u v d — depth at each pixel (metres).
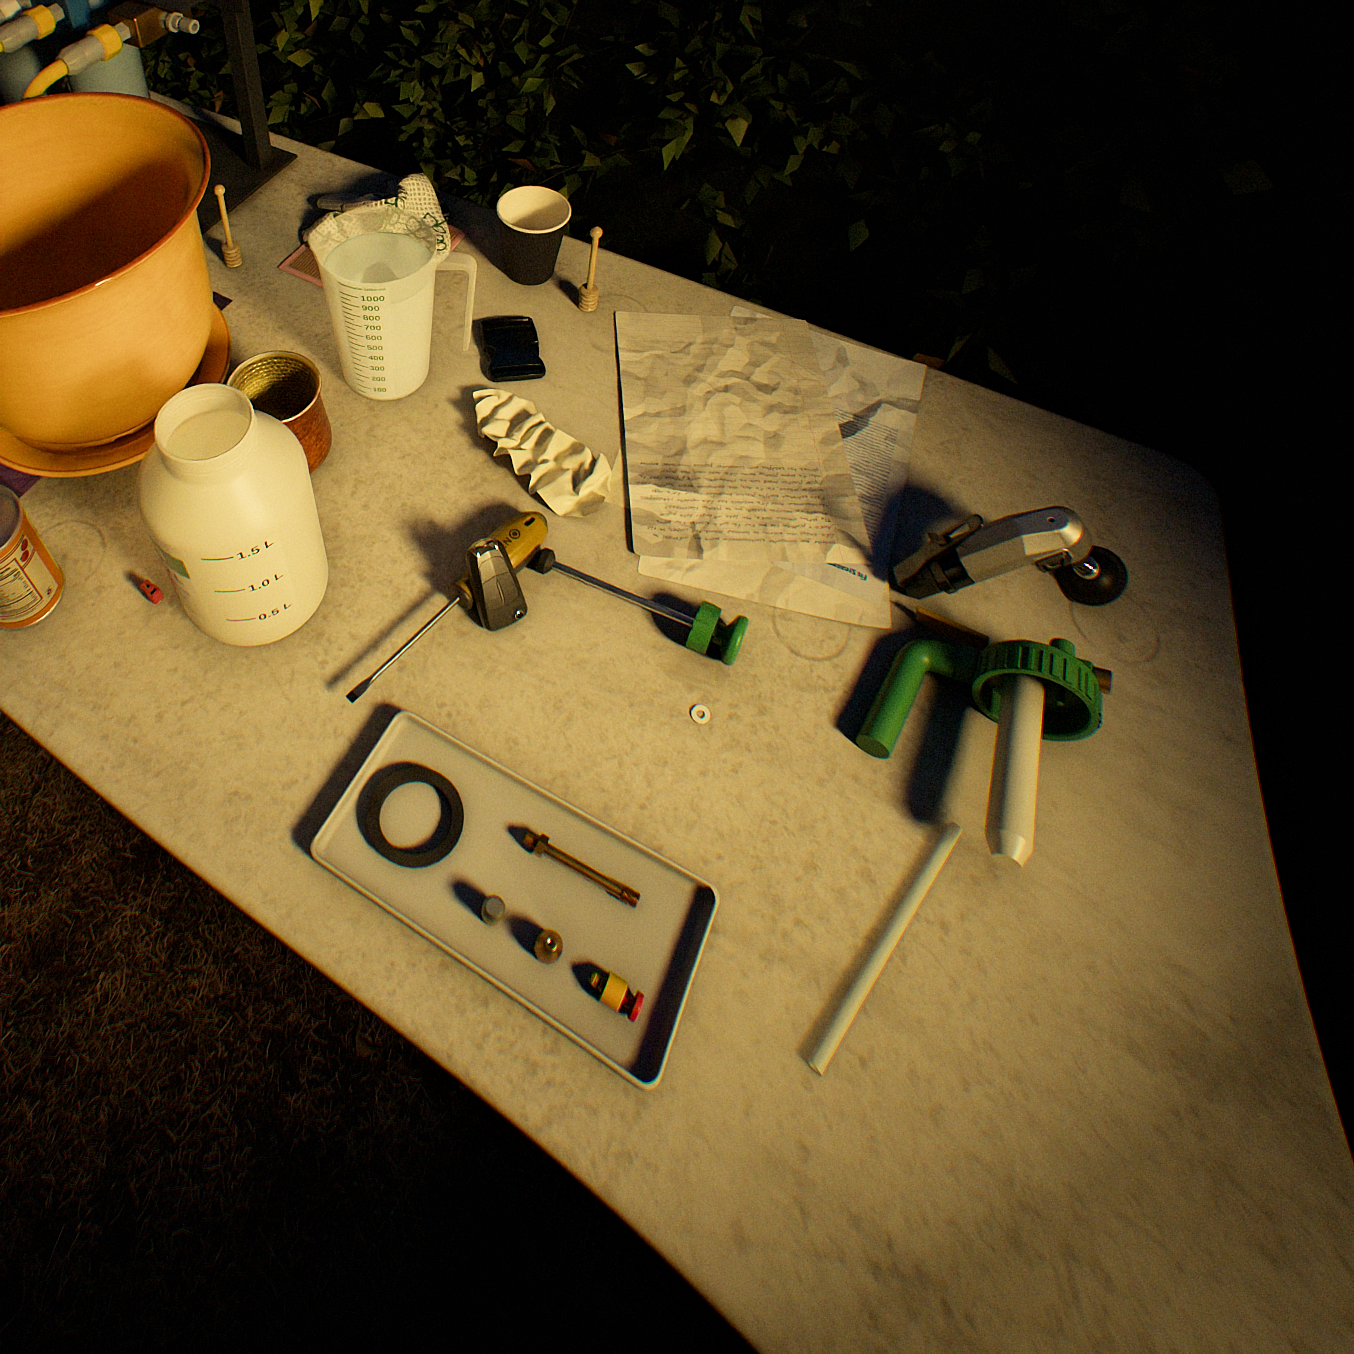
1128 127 0.813
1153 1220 0.425
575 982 0.495
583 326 0.936
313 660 0.666
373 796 0.577
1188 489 0.747
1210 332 0.925
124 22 0.907
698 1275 0.409
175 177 0.793
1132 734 0.591
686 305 0.955
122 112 0.811
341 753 0.611
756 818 0.565
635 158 1.241
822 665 0.647
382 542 0.746
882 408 0.836
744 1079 0.460
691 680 0.644
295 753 0.611
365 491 0.786
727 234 1.230
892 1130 0.444
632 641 0.671
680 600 0.696
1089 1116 0.448
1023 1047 0.467
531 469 0.778
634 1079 0.450
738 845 0.553
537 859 0.550
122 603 0.702
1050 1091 0.454
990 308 0.952
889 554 0.715
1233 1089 0.457
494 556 0.677
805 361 0.885
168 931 1.093
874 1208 0.424
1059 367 1.056
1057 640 0.576
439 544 0.743
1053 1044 0.468
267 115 1.532
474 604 0.700
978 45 0.900
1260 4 0.741
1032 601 0.674
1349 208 0.788
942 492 0.760
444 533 0.751
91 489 0.789
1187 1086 0.457
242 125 1.110
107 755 0.608
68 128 0.820
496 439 0.794
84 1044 1.001
